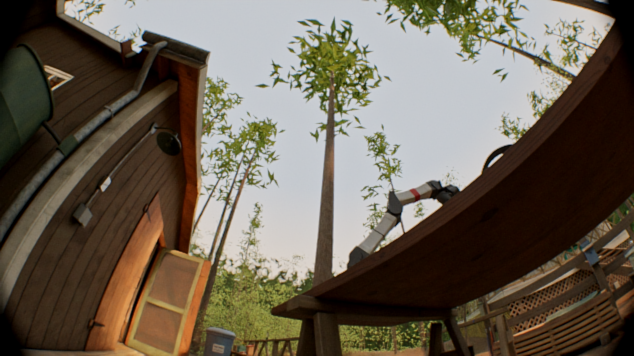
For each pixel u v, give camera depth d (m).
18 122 0.357
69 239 0.780
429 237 0.321
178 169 2.828
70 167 0.721
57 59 0.933
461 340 0.650
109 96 1.150
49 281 0.567
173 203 3.123
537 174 0.211
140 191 1.783
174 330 2.519
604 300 0.643
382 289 0.510
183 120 2.192
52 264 0.608
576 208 0.265
